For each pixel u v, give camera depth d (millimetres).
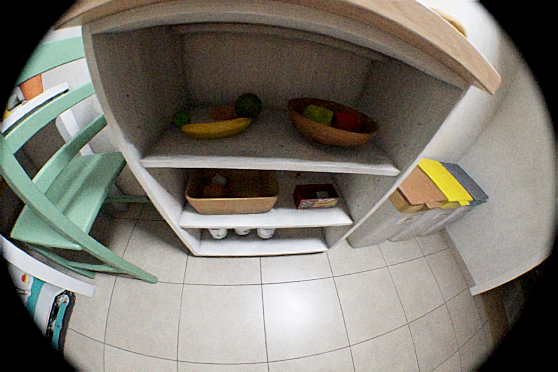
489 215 618
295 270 709
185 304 534
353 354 451
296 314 570
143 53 205
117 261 353
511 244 443
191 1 101
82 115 417
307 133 340
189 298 554
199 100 470
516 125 412
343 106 443
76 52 156
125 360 298
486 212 640
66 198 302
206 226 465
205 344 439
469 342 373
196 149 305
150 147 294
